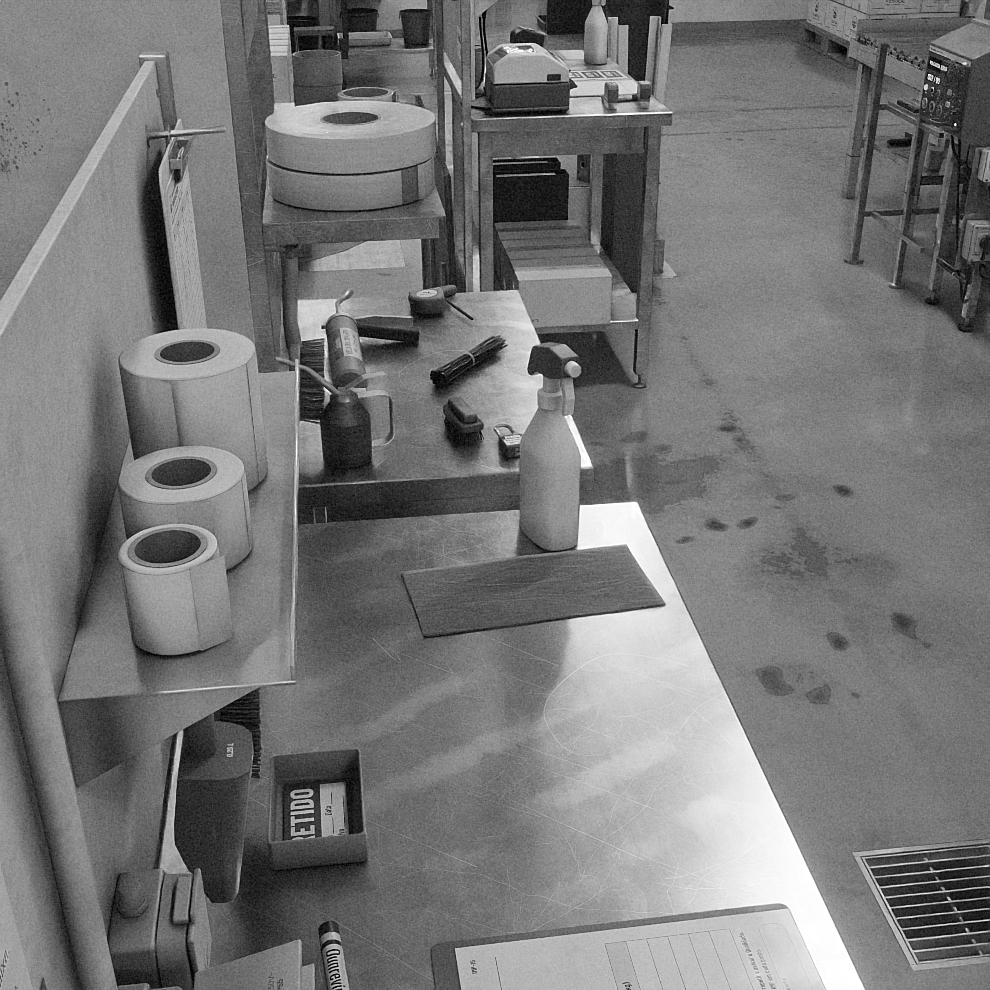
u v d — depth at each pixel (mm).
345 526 1735
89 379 916
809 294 5038
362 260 5428
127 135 1164
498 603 1564
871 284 5137
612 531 1720
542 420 1620
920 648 2953
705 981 1063
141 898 861
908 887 2319
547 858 1193
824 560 3293
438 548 1683
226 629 804
